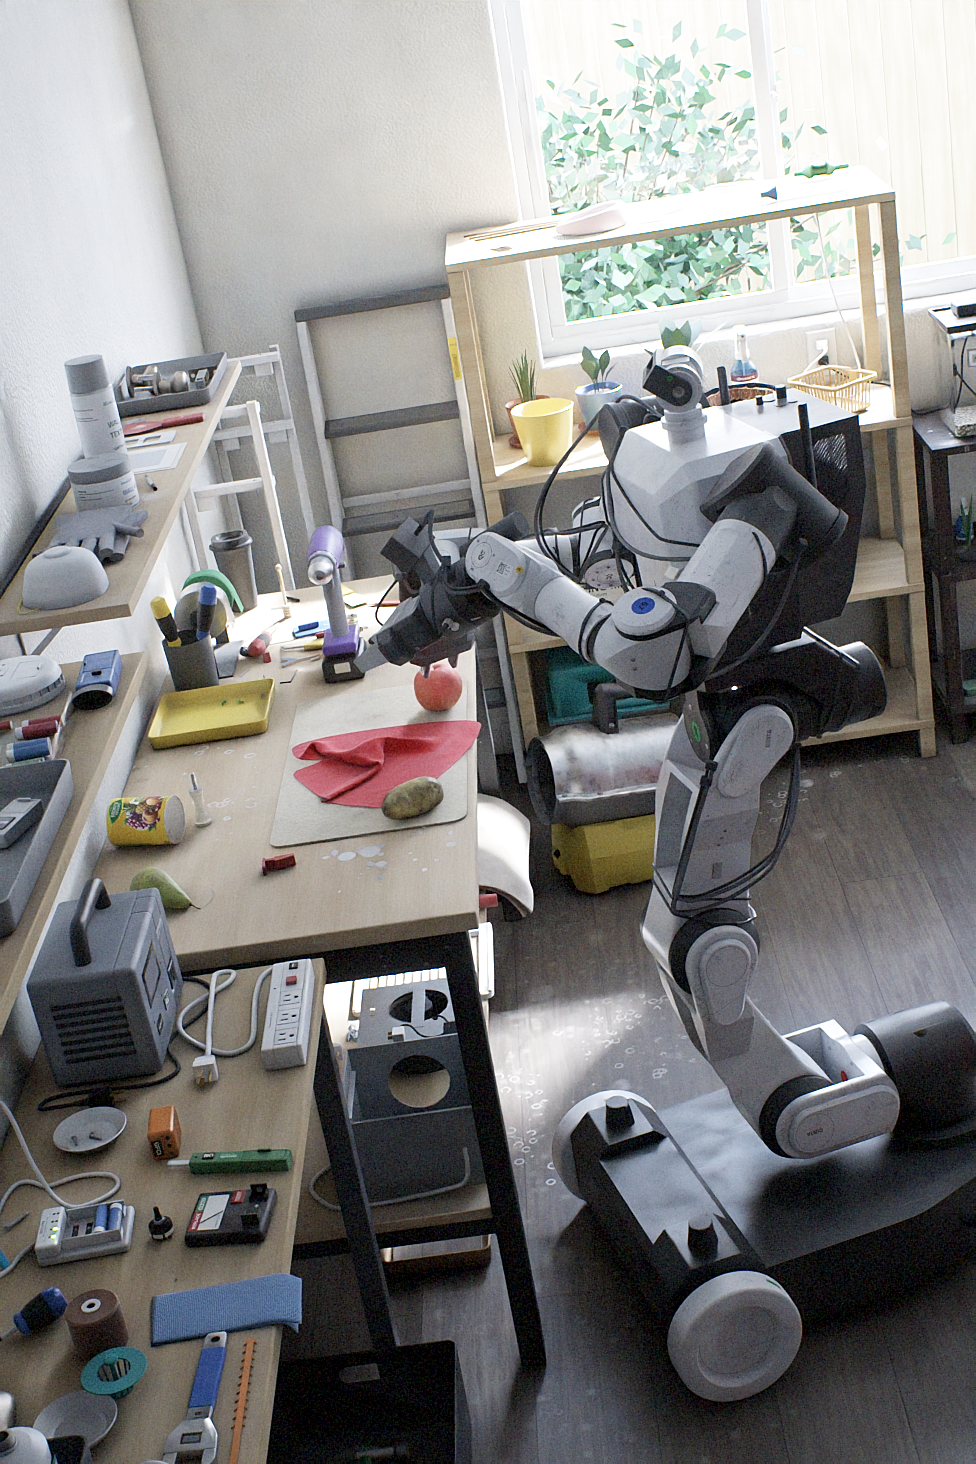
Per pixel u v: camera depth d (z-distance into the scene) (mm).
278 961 2791
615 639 2360
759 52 4600
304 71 4511
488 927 3722
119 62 4236
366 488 4911
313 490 4912
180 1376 1983
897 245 4292
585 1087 3745
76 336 3460
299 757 3296
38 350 3182
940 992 3847
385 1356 2935
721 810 2814
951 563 4641
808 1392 2932
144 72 4509
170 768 3356
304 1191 3079
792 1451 2832
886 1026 3136
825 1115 3036
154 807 3044
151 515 2959
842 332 4765
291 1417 2976
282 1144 2325
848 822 4548
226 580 3772
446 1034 3314
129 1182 2304
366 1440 2983
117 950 2488
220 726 3418
